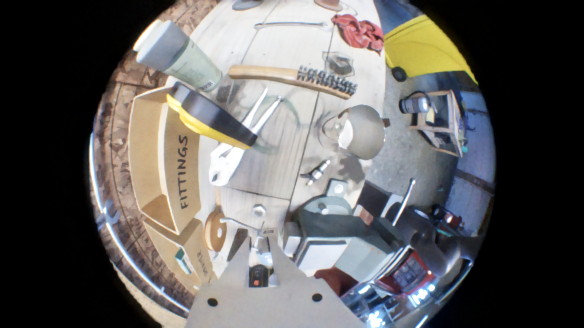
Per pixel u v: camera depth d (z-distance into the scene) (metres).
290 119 0.244
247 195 0.277
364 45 0.180
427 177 1.406
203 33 0.138
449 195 1.984
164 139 0.120
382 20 0.561
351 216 0.282
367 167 0.292
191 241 0.213
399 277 0.825
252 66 0.183
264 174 0.268
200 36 0.138
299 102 0.236
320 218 0.250
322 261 0.192
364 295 3.011
